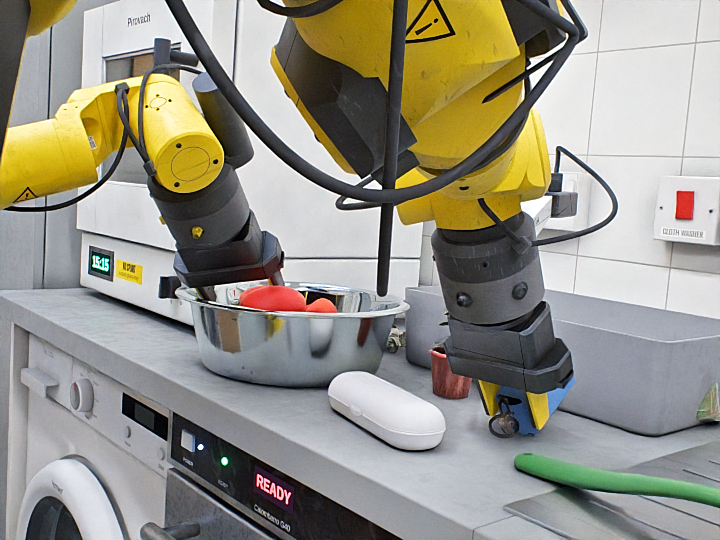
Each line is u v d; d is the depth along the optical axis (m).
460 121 0.389
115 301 1.395
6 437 1.614
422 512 0.586
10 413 1.469
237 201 0.816
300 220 1.186
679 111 1.078
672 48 1.084
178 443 0.949
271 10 0.292
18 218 1.539
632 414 0.806
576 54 1.201
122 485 1.161
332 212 1.223
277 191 1.154
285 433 0.727
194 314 0.928
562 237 0.642
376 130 0.347
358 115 0.336
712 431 0.839
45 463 1.410
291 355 0.869
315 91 0.332
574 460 0.711
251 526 0.832
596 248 1.179
